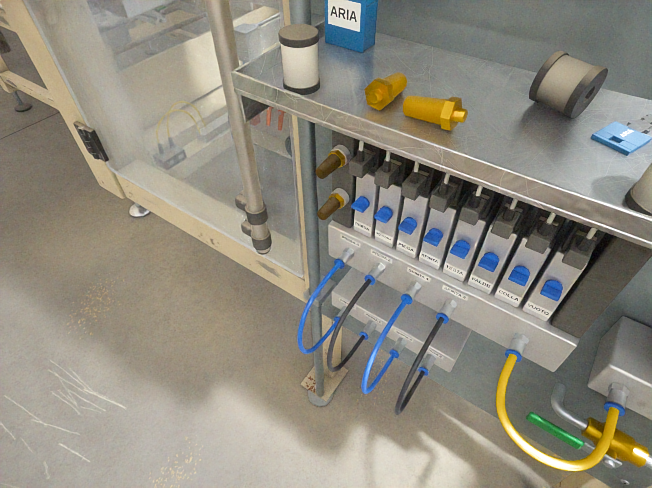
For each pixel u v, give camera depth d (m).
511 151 0.251
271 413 1.027
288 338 1.164
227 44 0.561
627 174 0.235
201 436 0.993
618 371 0.408
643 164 0.241
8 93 2.087
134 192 1.287
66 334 1.181
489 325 0.474
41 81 2.170
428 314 0.609
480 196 0.366
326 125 0.275
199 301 1.250
